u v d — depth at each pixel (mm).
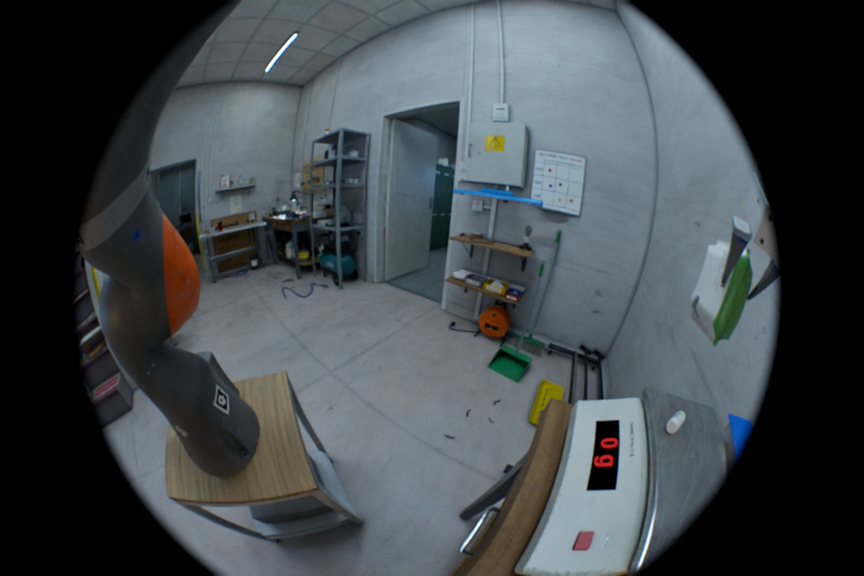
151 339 128
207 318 1567
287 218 2546
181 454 161
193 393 194
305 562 250
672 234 653
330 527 402
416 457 860
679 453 71
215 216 2392
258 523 287
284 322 1767
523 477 196
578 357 1463
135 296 95
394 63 1562
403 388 1280
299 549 303
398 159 2290
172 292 155
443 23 1056
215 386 258
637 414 168
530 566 60
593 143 1015
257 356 1307
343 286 2603
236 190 2567
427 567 341
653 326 764
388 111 1855
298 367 1308
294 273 2896
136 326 97
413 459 849
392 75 1645
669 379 466
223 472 193
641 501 60
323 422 967
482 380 1379
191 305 211
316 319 1883
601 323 1382
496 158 1370
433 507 621
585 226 1279
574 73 807
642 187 902
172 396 150
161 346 174
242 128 2114
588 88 815
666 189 679
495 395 1255
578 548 55
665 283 711
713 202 241
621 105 720
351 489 658
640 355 824
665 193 700
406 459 845
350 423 997
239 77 1374
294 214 2397
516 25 766
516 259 1680
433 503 639
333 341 1628
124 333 74
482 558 95
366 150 2135
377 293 2496
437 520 561
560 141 1159
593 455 156
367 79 1822
